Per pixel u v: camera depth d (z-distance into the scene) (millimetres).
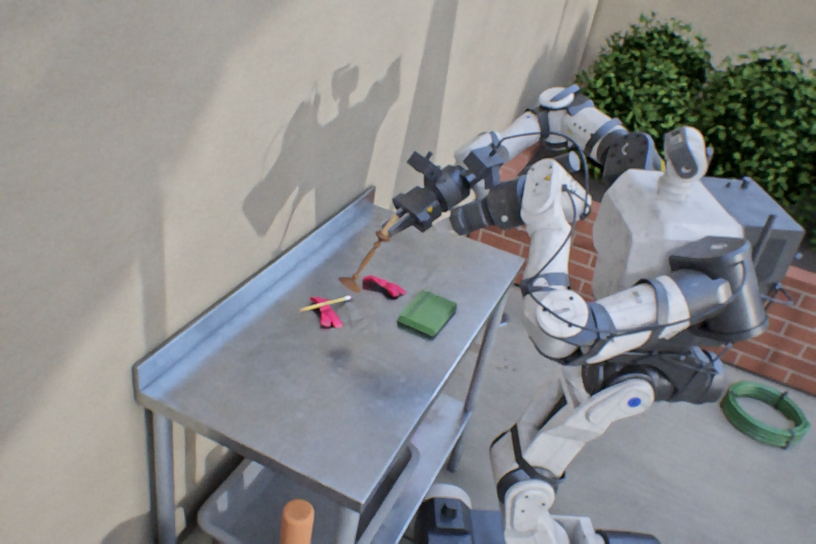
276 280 1742
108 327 1242
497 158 1342
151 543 1669
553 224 1193
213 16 1204
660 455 2686
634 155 1462
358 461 1311
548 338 1115
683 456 2700
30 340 1083
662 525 2406
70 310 1140
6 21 860
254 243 1610
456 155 1602
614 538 1884
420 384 1513
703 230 1224
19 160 948
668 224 1221
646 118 3293
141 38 1071
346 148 1880
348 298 1722
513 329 3217
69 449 1263
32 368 1108
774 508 2549
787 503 2579
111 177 1118
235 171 1434
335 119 1761
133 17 1042
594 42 4739
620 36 4236
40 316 1084
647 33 4071
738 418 2861
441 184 1562
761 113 3184
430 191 1568
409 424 1410
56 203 1034
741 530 2441
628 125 3292
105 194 1119
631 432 2767
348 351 1567
